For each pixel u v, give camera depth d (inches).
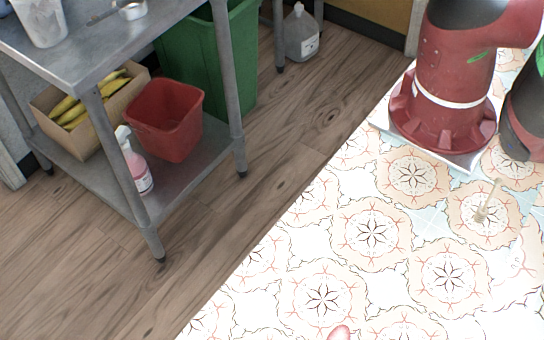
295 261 31.34
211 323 29.12
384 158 35.81
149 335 62.53
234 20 65.23
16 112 66.65
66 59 41.22
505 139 24.08
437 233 32.03
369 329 28.49
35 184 77.60
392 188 34.26
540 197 33.16
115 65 42.01
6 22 45.51
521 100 20.70
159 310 64.57
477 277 30.01
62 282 67.24
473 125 35.19
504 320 28.15
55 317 64.11
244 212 73.10
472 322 28.30
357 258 31.27
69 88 39.50
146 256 69.39
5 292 66.34
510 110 22.48
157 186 64.70
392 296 29.64
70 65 40.70
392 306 29.26
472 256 30.89
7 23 45.38
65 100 69.26
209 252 69.46
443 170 34.97
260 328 28.84
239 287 30.44
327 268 30.96
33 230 72.45
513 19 24.00
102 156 68.07
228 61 58.52
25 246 70.82
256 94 83.58
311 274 30.77
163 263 68.67
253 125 82.93
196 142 67.90
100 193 64.39
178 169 66.19
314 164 77.71
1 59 64.31
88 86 40.60
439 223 32.46
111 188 64.79
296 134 81.42
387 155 35.96
